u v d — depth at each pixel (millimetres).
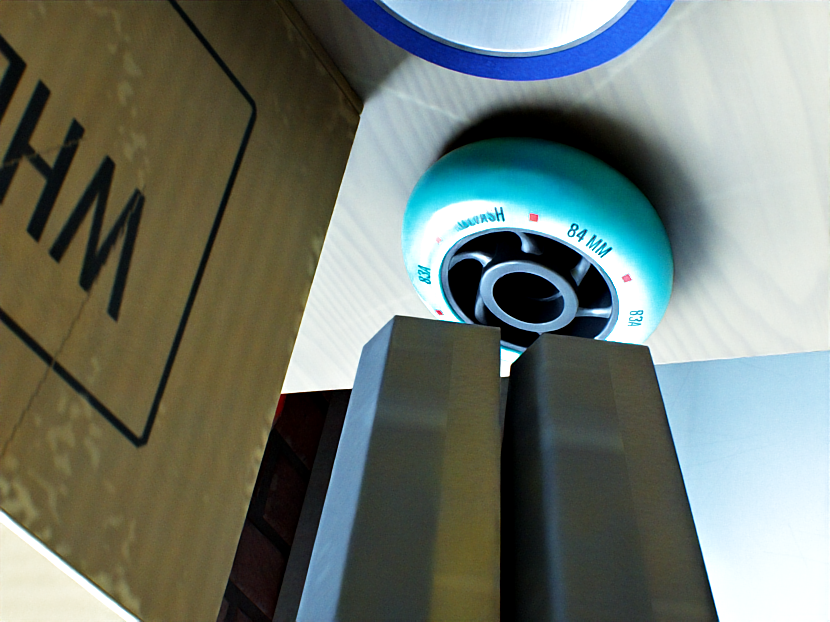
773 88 317
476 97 348
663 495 63
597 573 56
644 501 62
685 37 312
